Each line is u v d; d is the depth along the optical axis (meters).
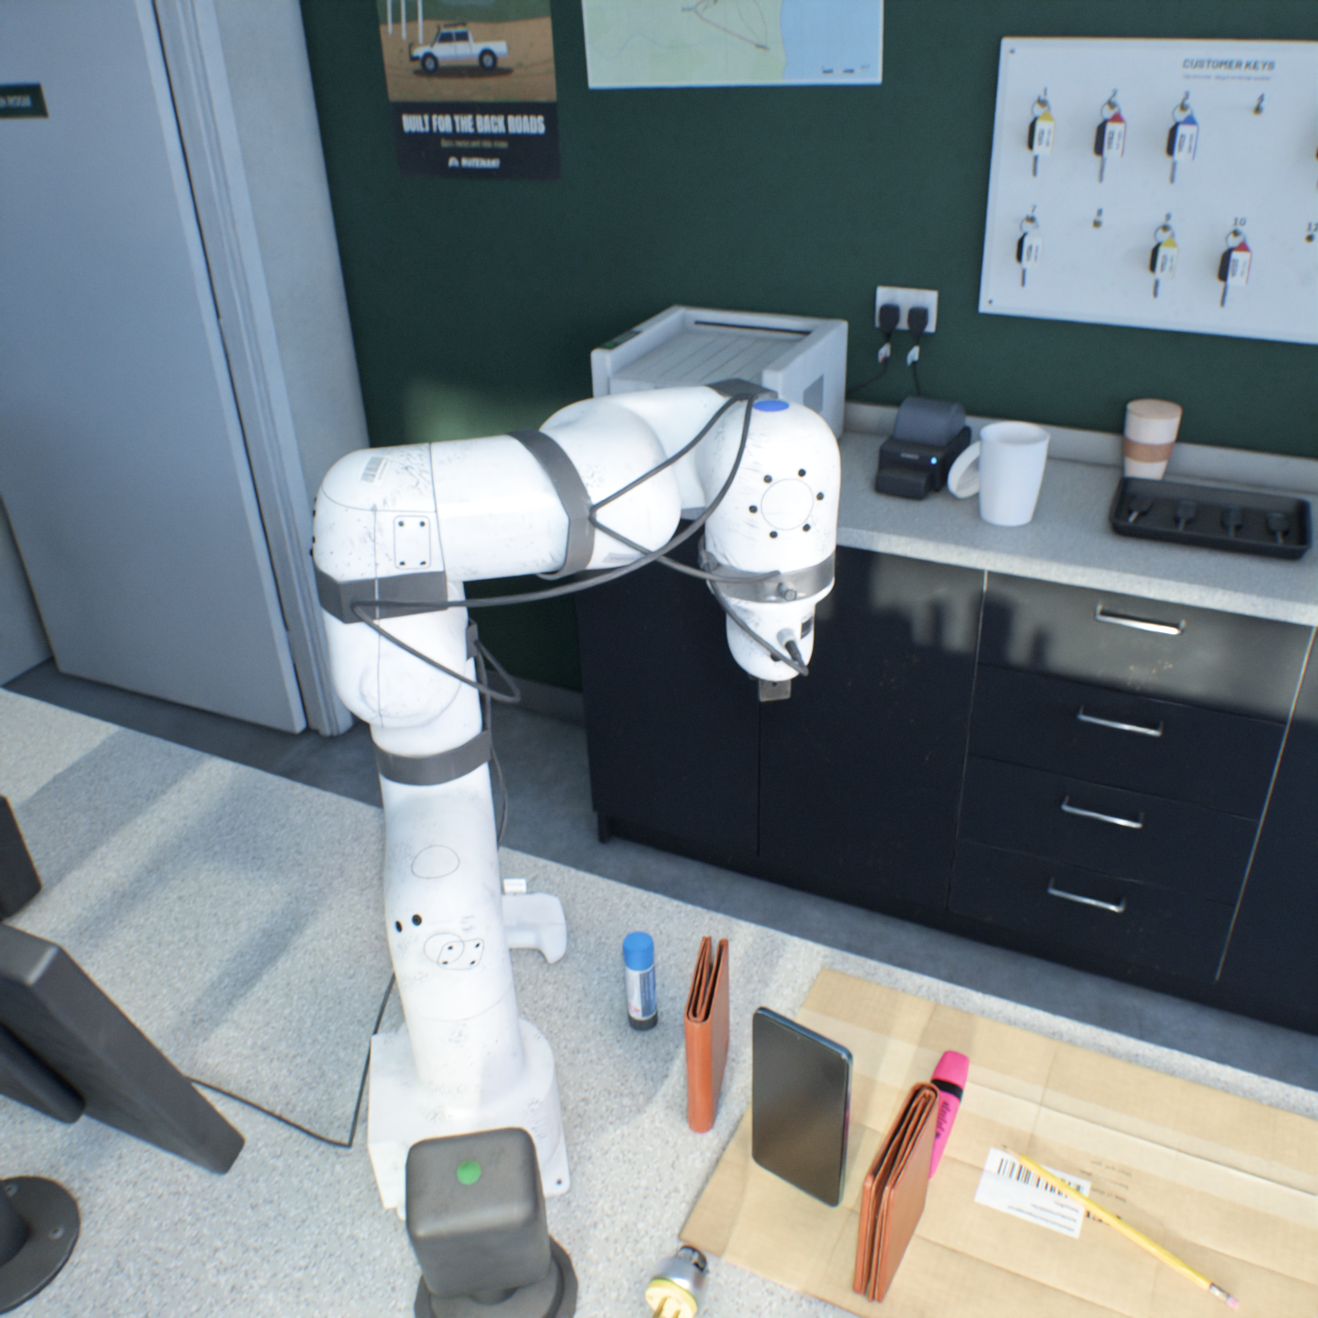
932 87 2.056
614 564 0.677
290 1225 0.877
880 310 2.258
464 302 2.708
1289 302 1.950
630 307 2.526
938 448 2.108
